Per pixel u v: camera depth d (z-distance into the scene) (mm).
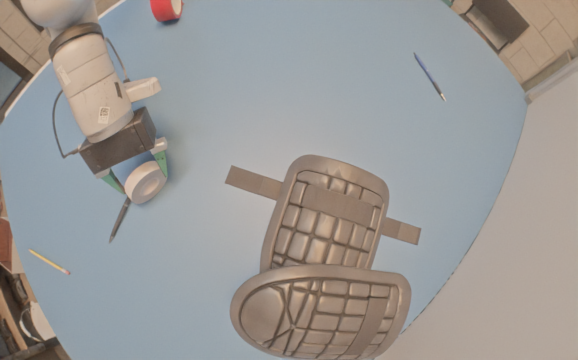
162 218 348
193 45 424
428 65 436
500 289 204
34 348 366
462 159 386
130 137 240
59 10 107
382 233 350
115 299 313
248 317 259
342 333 255
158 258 334
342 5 468
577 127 180
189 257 337
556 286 111
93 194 352
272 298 257
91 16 166
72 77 161
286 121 388
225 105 393
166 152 372
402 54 437
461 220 358
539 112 359
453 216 360
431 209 362
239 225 350
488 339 158
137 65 414
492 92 437
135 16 455
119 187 294
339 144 382
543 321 100
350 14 460
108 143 230
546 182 232
